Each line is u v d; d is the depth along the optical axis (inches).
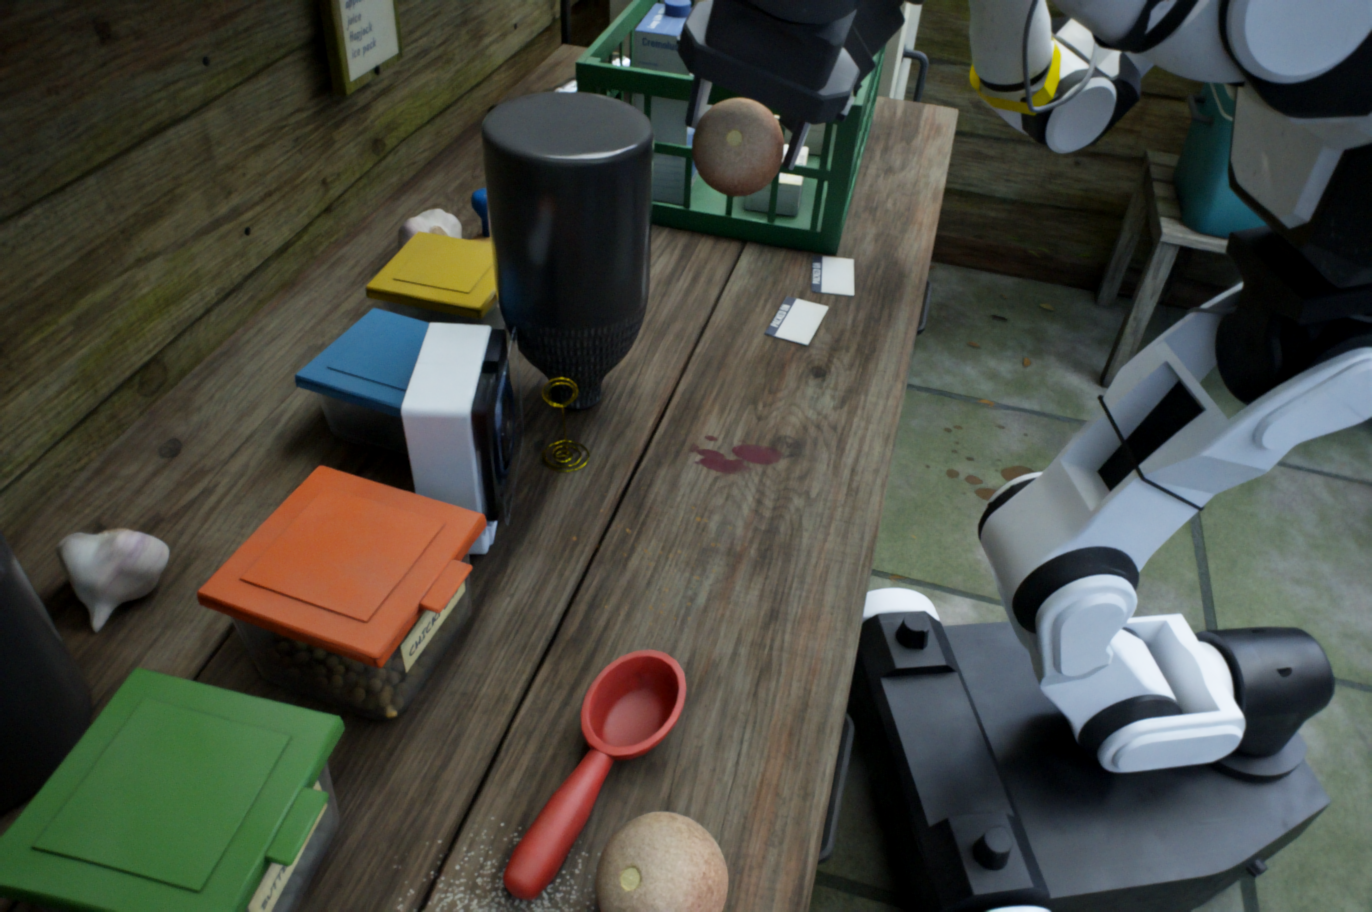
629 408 34.31
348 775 23.27
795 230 42.83
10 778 21.45
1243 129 34.01
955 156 105.25
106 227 30.79
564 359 30.87
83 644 25.48
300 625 22.09
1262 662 53.22
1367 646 72.82
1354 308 34.71
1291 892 57.97
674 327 38.26
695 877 19.31
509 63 57.16
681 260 42.09
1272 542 80.70
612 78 40.31
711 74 25.81
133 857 17.79
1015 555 44.10
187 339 35.84
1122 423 42.87
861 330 38.91
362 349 31.36
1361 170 29.66
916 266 42.94
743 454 32.78
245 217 37.15
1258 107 32.91
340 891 21.20
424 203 44.33
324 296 38.26
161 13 30.83
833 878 57.23
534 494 30.78
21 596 20.80
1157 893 52.00
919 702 57.64
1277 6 19.77
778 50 24.63
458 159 47.84
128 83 30.09
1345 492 86.12
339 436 32.24
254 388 33.80
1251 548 80.01
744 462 32.54
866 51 31.35
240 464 30.95
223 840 18.18
